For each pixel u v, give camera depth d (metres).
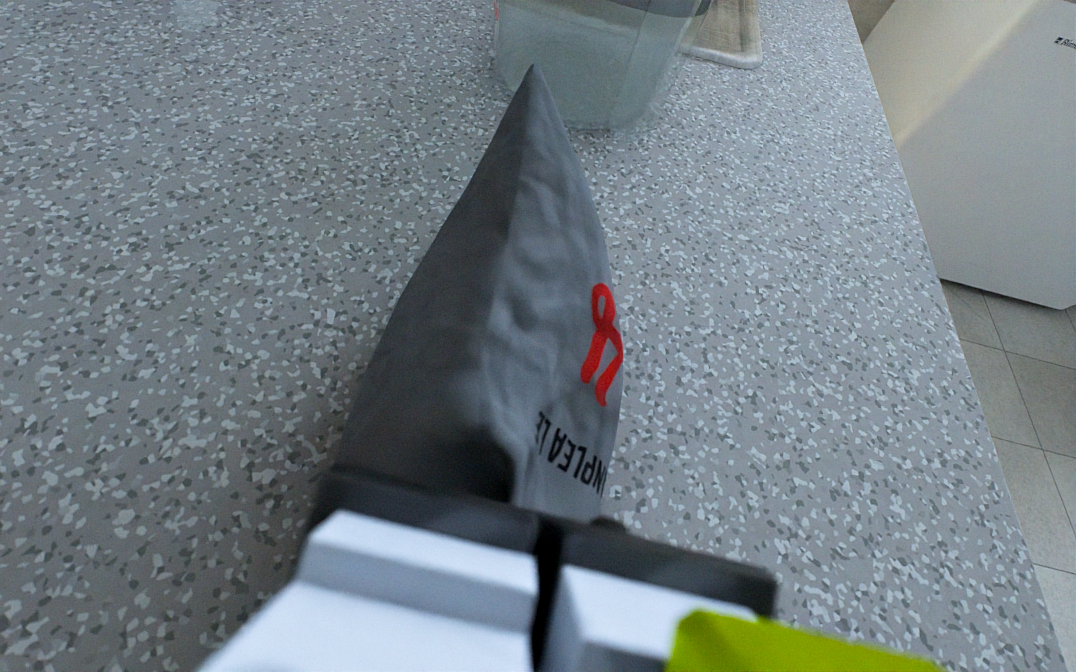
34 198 0.179
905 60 1.211
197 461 0.143
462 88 0.255
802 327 0.208
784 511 0.164
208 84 0.226
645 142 0.257
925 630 0.152
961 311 1.519
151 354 0.157
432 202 0.210
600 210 0.225
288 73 0.239
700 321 0.201
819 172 0.269
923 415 0.194
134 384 0.151
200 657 0.120
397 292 0.184
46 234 0.173
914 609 0.154
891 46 1.283
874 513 0.169
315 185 0.205
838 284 0.225
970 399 0.203
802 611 0.149
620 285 0.204
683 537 0.154
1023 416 1.341
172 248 0.178
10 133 0.193
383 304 0.180
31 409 0.143
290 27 0.258
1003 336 1.492
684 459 0.168
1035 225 1.296
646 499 0.159
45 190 0.182
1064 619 1.064
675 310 0.201
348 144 0.220
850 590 0.154
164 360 0.156
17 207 0.176
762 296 0.214
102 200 0.184
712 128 0.274
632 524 0.154
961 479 0.182
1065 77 0.980
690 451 0.170
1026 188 1.208
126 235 0.178
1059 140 1.090
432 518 0.051
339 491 0.050
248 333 0.166
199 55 0.235
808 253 0.233
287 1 0.270
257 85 0.231
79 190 0.184
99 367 0.152
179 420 0.148
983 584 0.162
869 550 0.162
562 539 0.054
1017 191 1.221
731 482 0.166
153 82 0.220
